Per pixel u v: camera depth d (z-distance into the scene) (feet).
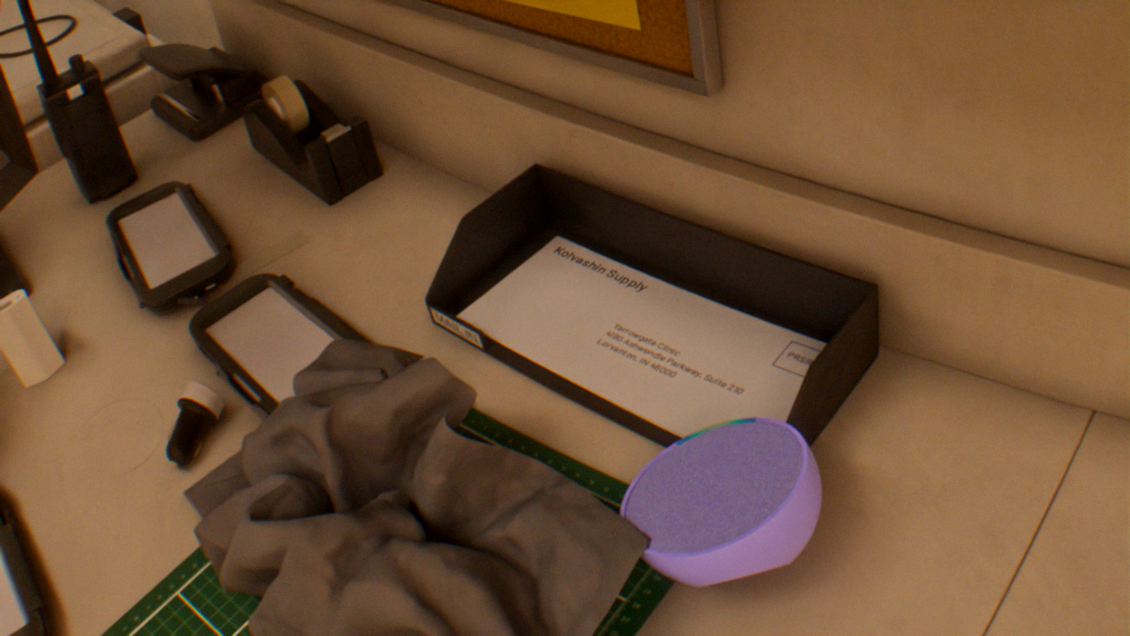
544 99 2.210
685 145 2.030
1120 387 1.665
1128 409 1.677
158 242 2.076
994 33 1.581
